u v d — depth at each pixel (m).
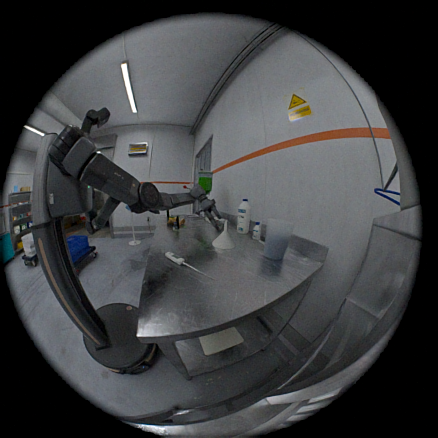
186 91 1.332
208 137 1.896
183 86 1.179
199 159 3.153
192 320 0.187
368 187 0.175
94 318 0.336
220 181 1.537
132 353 0.336
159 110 1.839
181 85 1.145
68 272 0.257
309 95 0.254
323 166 0.384
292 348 0.436
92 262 1.447
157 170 2.827
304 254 0.476
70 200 0.212
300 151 0.492
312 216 0.493
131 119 1.893
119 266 1.581
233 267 0.394
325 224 0.421
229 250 0.534
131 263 1.747
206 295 0.261
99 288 0.988
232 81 0.889
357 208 0.247
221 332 0.636
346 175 0.274
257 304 0.229
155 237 0.639
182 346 0.507
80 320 0.217
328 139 0.301
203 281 0.315
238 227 0.824
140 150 2.481
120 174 0.285
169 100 1.545
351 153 0.211
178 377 0.358
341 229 0.335
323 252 0.376
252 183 0.956
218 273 0.357
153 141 2.558
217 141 1.547
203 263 0.413
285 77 0.299
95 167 0.198
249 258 0.461
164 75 0.811
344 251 0.314
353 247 0.269
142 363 0.341
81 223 3.952
